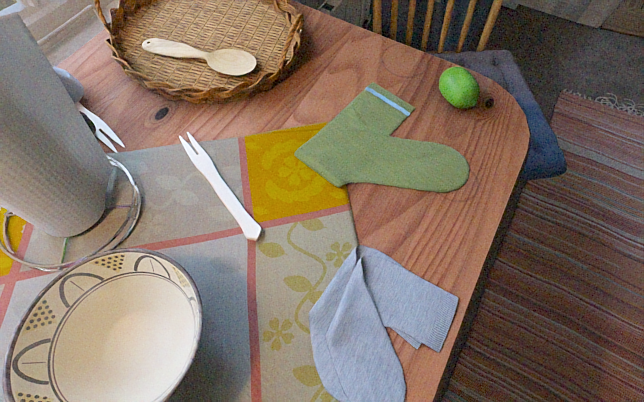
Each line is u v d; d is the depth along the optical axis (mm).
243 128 543
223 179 502
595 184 1406
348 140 532
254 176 505
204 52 583
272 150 525
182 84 572
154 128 539
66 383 353
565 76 1663
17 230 462
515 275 1239
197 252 454
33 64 333
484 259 460
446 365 407
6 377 319
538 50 1735
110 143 520
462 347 1138
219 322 418
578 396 1082
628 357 1134
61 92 371
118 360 384
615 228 1325
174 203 484
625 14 1835
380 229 474
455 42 1339
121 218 473
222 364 398
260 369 397
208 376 393
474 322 1167
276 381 392
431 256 460
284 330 415
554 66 1690
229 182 500
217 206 483
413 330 415
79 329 380
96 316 391
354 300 420
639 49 1739
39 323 351
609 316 1186
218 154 520
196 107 558
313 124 548
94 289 385
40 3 602
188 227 469
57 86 363
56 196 395
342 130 540
